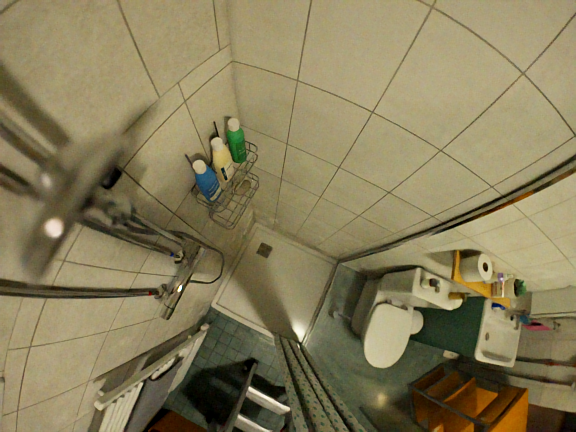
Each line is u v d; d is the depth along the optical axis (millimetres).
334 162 638
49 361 198
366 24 261
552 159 225
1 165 103
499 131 277
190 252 751
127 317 464
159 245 521
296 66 399
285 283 1631
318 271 1695
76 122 185
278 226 1598
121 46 188
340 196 801
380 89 360
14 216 134
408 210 663
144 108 289
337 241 1288
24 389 121
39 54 96
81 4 104
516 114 229
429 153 428
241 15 326
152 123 324
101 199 127
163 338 788
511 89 205
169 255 566
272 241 1755
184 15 246
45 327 197
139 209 390
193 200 612
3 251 121
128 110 260
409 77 307
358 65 337
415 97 335
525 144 254
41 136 144
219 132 574
